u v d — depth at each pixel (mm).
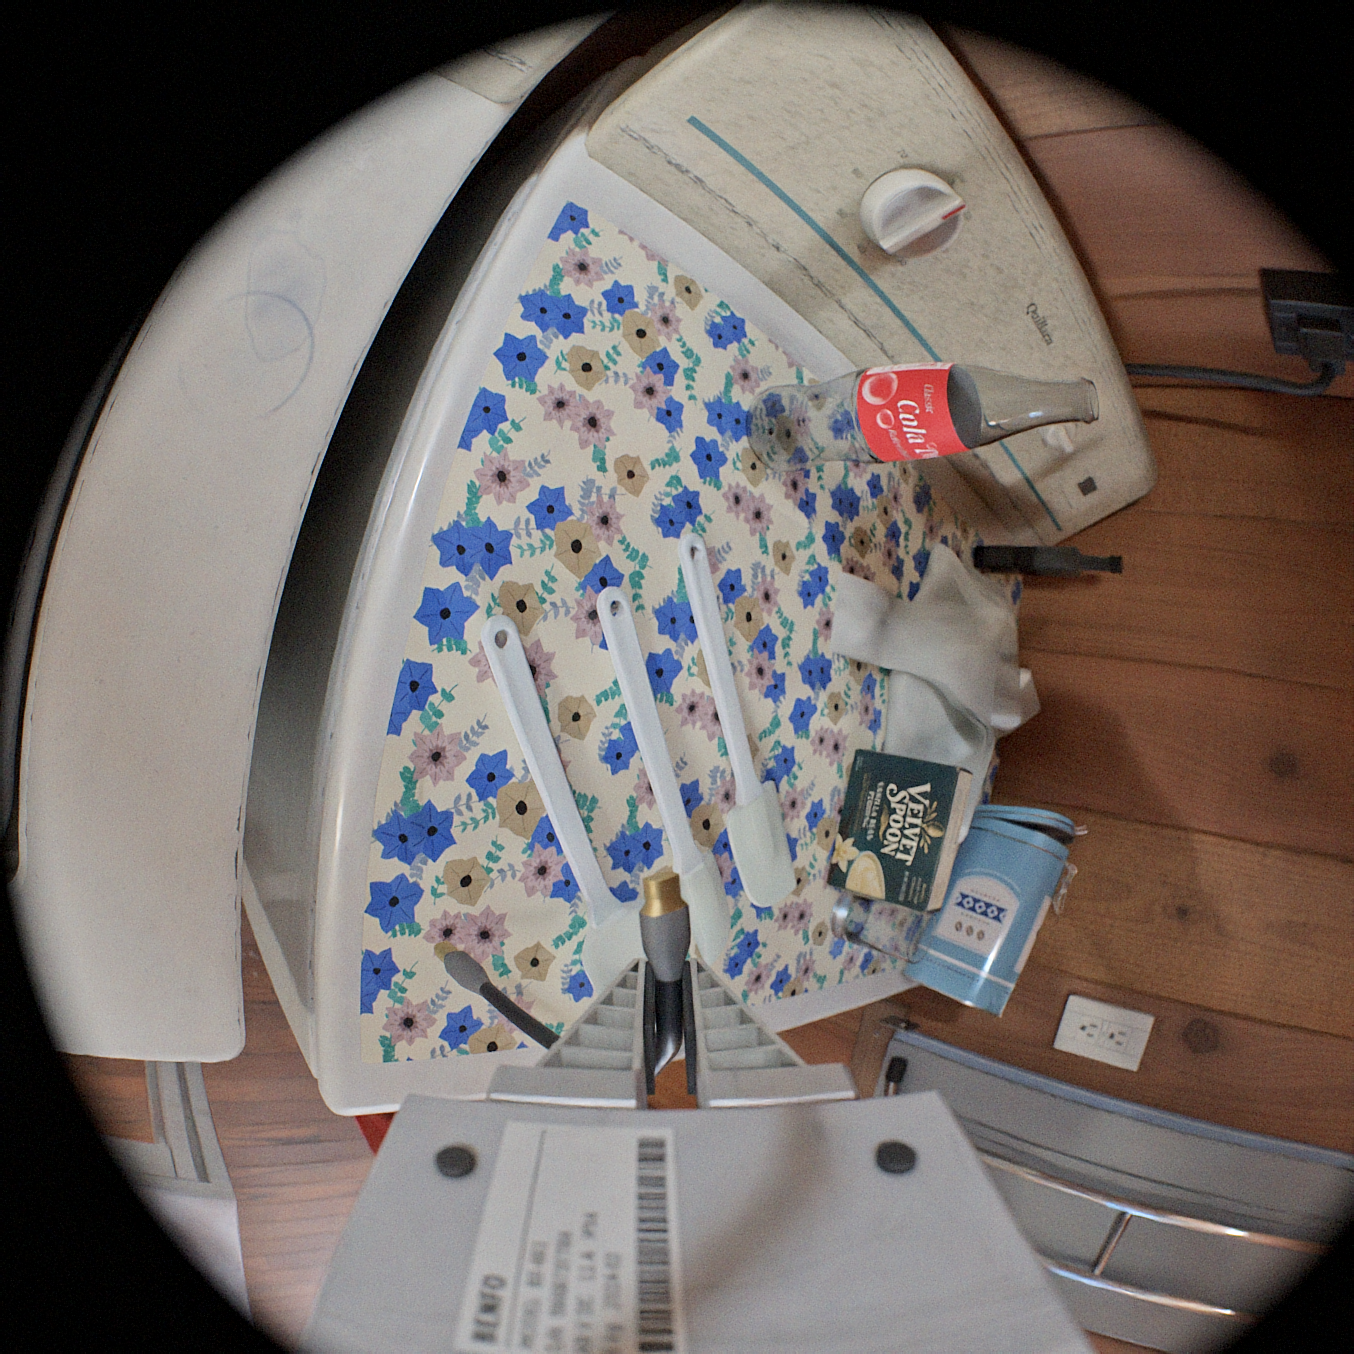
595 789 351
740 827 427
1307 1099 505
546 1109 91
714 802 420
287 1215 912
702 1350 50
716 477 379
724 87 224
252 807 424
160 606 173
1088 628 785
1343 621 558
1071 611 802
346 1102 252
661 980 158
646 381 328
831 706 493
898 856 489
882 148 275
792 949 507
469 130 203
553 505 303
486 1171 75
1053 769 798
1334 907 536
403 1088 277
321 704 281
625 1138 86
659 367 332
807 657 470
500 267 251
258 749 427
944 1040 836
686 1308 56
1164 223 428
